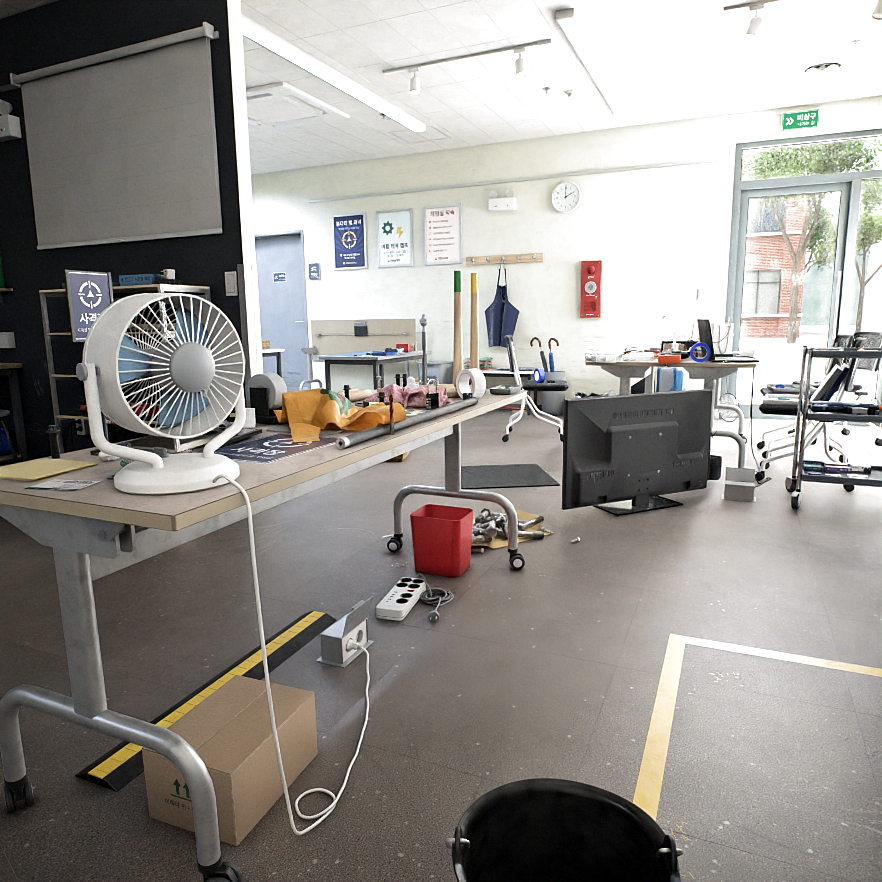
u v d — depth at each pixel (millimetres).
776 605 2296
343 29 4117
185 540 1375
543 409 6902
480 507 3553
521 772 1470
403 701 1752
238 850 1261
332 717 1685
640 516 3350
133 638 2123
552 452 4982
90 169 3757
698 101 5589
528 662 1942
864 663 1903
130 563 1251
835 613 2226
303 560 2801
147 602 2397
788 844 1254
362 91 5125
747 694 1758
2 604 2393
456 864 896
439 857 1239
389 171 7403
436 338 7520
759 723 1631
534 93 5347
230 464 1180
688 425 3562
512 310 6993
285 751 1412
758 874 1187
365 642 2065
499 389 2437
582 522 3266
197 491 1102
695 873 1192
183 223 3544
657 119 6090
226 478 1097
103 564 1196
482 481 4088
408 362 7389
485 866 1004
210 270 3548
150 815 1345
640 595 2398
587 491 3326
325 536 3110
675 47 4457
